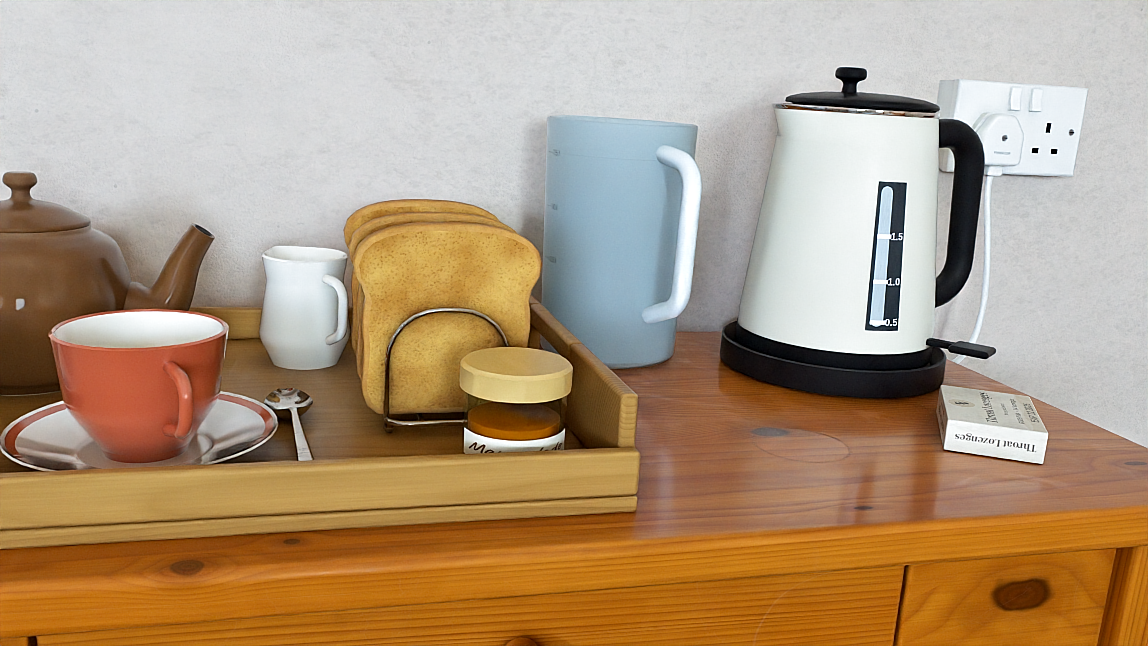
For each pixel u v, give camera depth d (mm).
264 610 448
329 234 848
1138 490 602
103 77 775
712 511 534
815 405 730
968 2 954
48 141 775
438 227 579
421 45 831
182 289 659
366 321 581
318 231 845
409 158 851
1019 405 685
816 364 761
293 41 804
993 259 1031
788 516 534
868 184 737
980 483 598
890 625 589
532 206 889
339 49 815
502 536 490
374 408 595
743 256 955
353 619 498
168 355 490
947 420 647
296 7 799
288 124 818
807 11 913
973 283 1031
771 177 788
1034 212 1030
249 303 844
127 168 794
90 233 639
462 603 511
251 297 844
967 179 839
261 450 556
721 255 949
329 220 845
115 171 793
